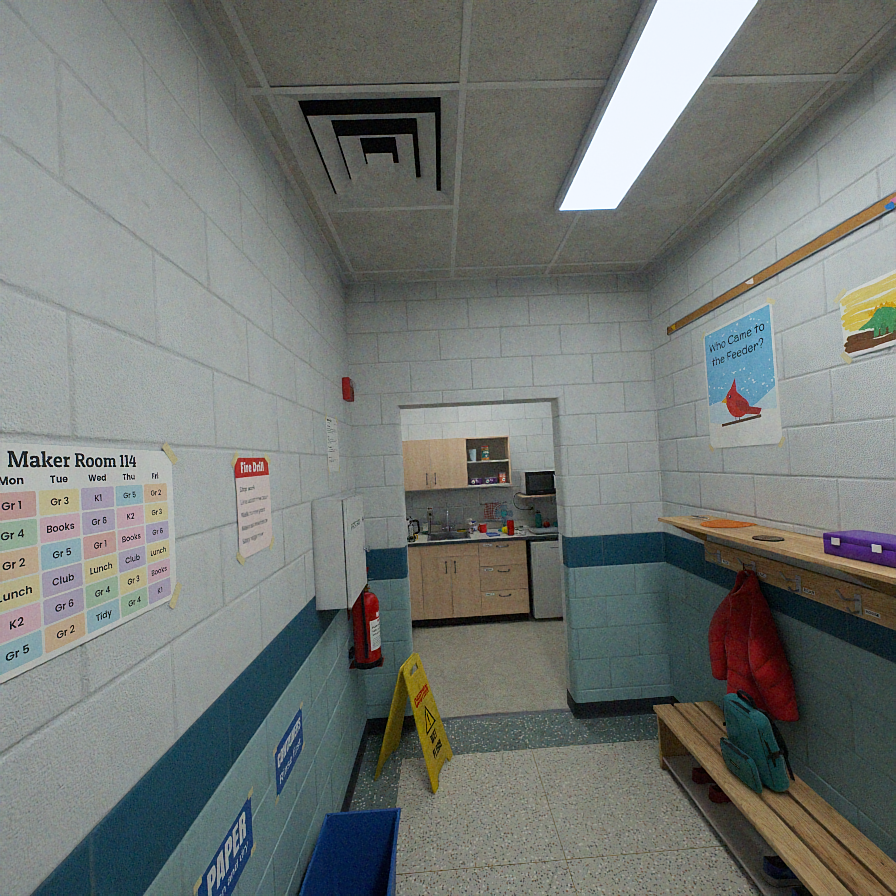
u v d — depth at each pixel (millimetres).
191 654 887
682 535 2495
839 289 1449
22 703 535
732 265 1962
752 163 1729
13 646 525
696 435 2303
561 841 1826
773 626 1772
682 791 2058
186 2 1004
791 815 1522
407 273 2555
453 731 2610
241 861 1039
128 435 742
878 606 1355
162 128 886
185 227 950
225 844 973
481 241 2228
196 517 932
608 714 2672
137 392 770
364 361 2651
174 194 915
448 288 2675
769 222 1731
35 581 558
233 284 1165
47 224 606
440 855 1791
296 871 1383
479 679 3214
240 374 1178
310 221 1958
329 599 1732
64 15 655
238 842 1030
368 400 2649
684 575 2494
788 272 1652
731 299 1965
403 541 2651
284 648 1383
